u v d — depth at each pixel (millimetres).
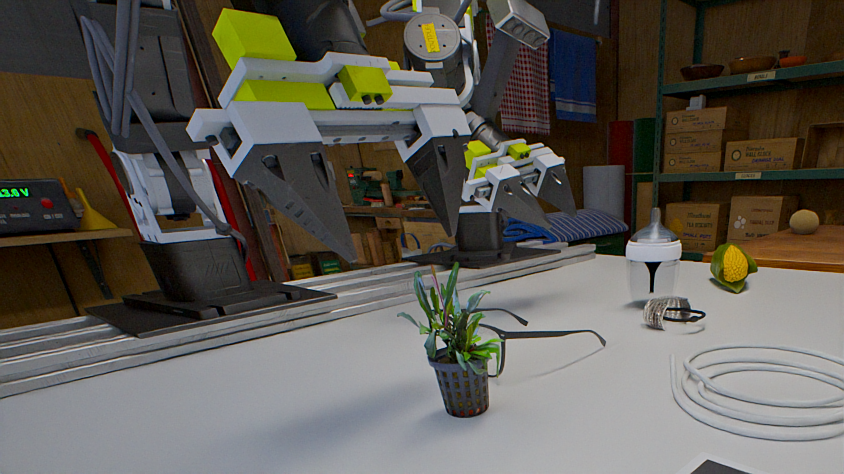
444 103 361
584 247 1079
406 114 347
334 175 5039
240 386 476
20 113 1405
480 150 562
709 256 1080
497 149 588
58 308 1579
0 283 1469
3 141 1397
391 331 633
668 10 2942
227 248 616
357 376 491
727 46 2840
